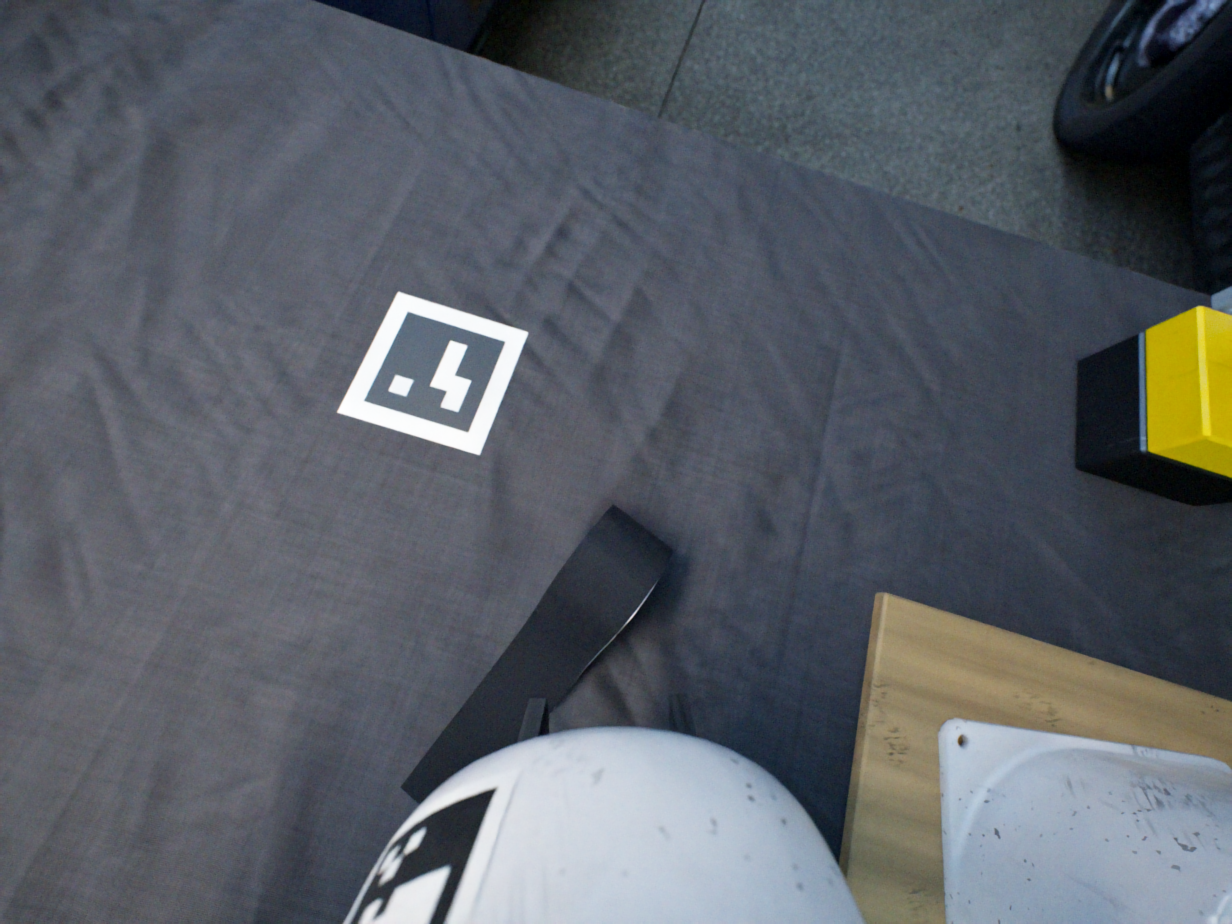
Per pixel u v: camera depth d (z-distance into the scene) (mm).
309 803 174
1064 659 208
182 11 262
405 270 235
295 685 183
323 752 178
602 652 197
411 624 193
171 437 203
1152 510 242
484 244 243
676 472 222
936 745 193
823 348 248
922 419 242
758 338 245
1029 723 199
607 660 197
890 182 1434
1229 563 238
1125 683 207
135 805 169
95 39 251
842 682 204
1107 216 1486
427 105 263
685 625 204
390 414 215
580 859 54
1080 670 207
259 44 262
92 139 236
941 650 203
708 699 197
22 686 175
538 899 50
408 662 189
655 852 55
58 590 184
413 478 208
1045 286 274
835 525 223
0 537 186
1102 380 243
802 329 249
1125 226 1482
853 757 195
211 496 198
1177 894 126
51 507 191
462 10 961
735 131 1424
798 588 213
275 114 251
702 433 228
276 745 177
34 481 193
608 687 194
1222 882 122
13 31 247
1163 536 239
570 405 225
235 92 252
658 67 1460
